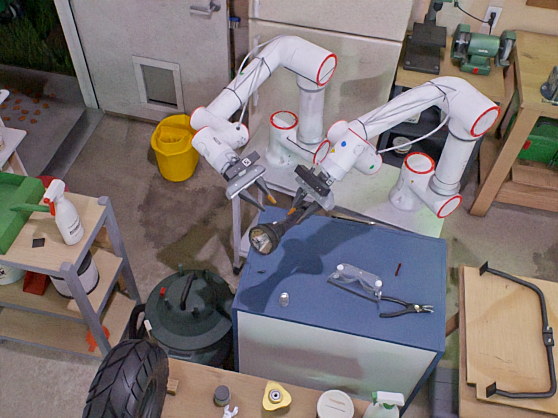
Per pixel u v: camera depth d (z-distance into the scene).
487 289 2.008
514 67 3.001
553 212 3.308
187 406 1.714
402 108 1.689
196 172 3.384
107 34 3.149
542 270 3.029
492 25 2.940
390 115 1.649
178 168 3.230
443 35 2.732
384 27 2.294
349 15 2.285
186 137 3.150
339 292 1.808
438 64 2.823
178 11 2.914
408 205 2.155
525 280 2.041
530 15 2.860
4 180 2.128
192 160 3.279
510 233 3.188
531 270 3.026
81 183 3.282
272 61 1.817
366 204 2.195
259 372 2.153
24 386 2.483
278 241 1.507
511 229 3.208
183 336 2.210
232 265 2.956
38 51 4.101
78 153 3.438
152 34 3.071
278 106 2.746
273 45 1.822
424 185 2.015
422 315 1.767
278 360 2.027
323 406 1.654
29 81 3.870
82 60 3.400
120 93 3.487
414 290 1.826
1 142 2.452
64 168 3.341
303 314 1.749
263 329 1.856
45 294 2.249
